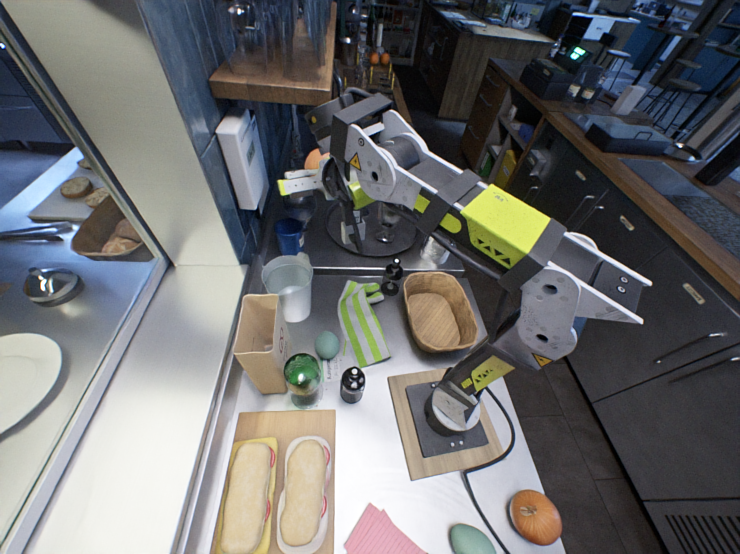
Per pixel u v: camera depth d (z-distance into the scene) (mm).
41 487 379
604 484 1370
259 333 632
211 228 588
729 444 1002
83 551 365
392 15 5110
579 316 253
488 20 3817
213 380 512
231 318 593
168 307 595
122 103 404
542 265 242
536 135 2012
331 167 388
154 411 472
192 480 428
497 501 539
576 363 1645
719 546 1024
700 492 1080
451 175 304
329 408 615
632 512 1310
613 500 1333
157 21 364
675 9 7799
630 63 7104
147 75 381
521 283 259
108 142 445
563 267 248
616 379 1409
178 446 445
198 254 644
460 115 4009
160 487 412
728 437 1005
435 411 538
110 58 364
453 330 761
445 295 822
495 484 556
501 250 260
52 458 398
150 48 359
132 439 445
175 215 558
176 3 406
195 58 461
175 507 400
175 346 544
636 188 1324
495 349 332
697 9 7318
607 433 1453
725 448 1013
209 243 620
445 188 279
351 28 2132
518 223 268
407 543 467
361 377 572
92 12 331
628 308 231
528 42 3388
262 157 820
